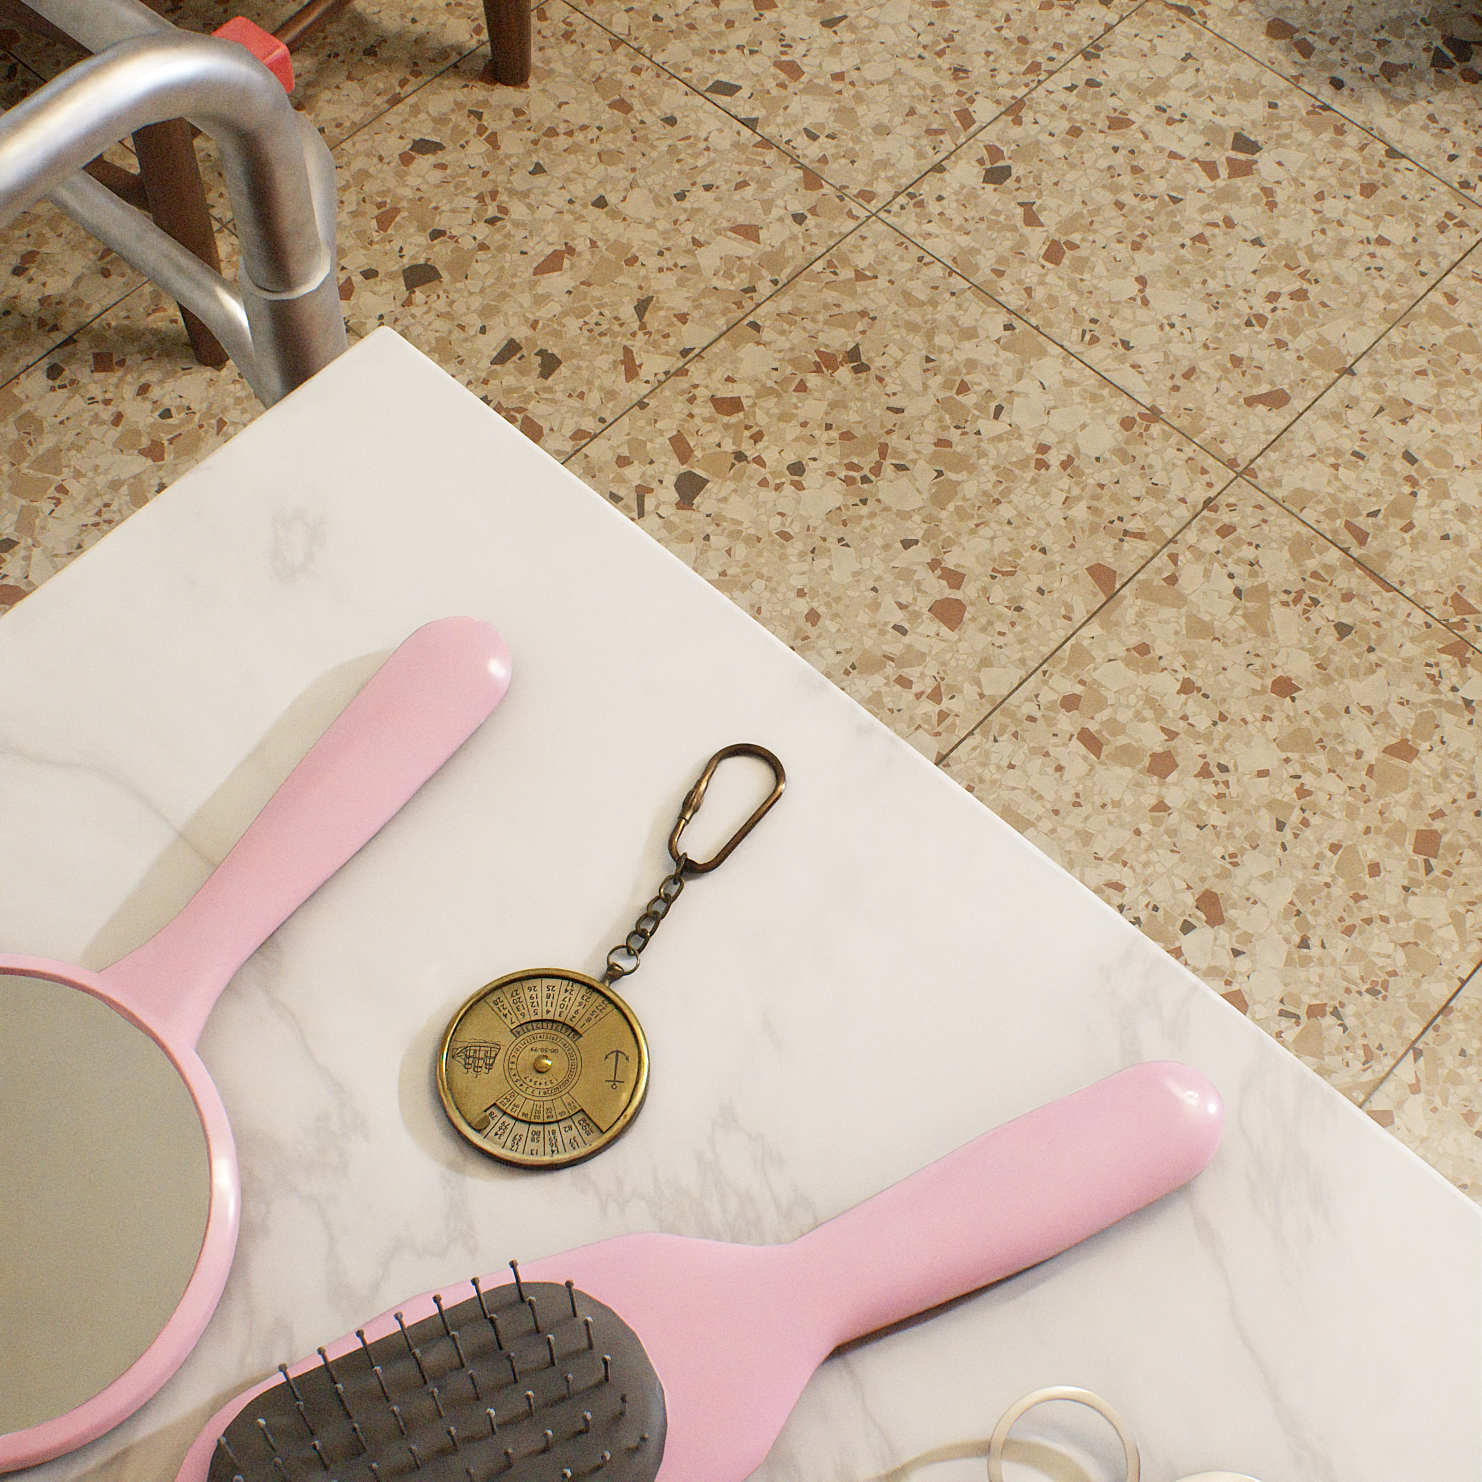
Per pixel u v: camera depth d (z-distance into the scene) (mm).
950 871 555
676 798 563
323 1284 502
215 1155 503
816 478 1632
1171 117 1814
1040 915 550
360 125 1791
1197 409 1670
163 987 523
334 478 607
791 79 1823
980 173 1778
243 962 534
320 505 603
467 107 1802
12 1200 498
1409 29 1875
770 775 567
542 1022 532
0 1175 501
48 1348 482
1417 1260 509
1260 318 1714
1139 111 1816
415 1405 467
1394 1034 1433
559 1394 469
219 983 528
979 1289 505
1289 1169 520
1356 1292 506
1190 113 1817
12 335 1682
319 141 833
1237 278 1733
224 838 555
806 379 1675
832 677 1552
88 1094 511
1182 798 1513
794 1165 518
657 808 562
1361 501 1634
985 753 1526
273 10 1854
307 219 751
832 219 1751
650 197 1758
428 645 570
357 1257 505
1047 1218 496
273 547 596
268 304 769
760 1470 484
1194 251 1745
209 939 529
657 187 1763
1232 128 1810
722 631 587
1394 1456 487
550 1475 462
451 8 1857
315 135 833
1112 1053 533
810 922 548
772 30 1851
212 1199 498
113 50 657
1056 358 1690
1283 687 1556
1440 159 1802
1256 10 1879
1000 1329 500
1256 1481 478
